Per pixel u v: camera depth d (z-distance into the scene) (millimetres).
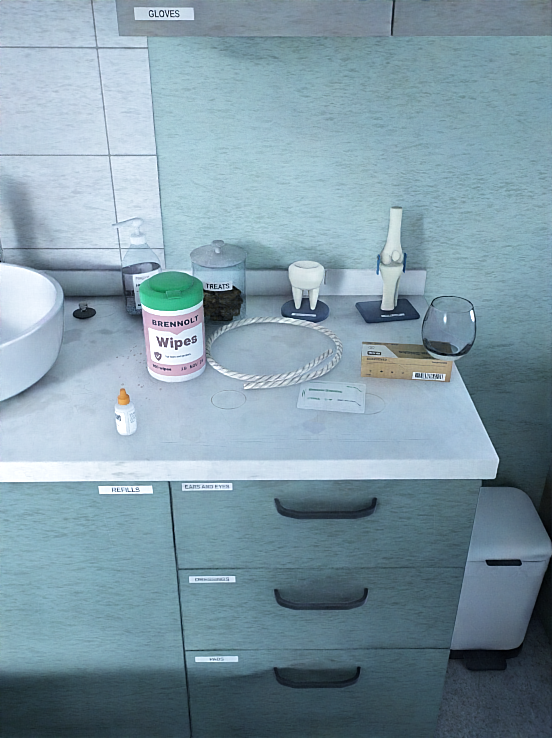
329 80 1393
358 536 1199
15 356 1146
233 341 1420
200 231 1544
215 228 1541
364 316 1495
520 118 1434
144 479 1107
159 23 1041
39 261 1567
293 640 1327
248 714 1436
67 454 1104
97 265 1573
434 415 1197
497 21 1045
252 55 1369
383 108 1421
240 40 1356
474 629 1765
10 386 1170
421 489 1149
